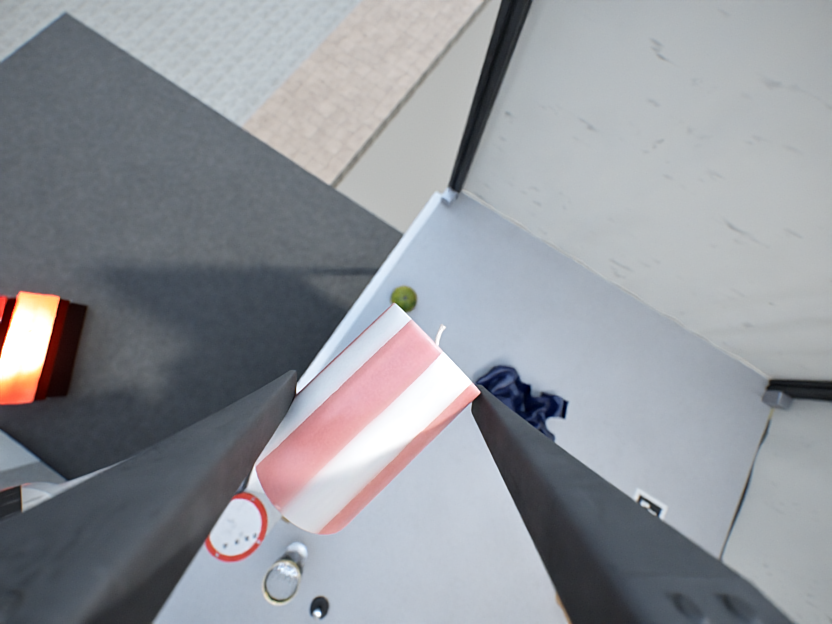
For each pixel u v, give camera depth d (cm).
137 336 152.6
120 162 170.5
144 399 147.0
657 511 76.8
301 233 168.5
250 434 9.6
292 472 11.8
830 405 74.4
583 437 79.4
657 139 50.3
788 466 74.3
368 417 11.9
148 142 174.0
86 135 172.5
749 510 76.4
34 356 127.3
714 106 43.2
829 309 58.8
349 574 70.2
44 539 5.3
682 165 51.7
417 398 12.0
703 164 49.7
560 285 87.4
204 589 68.0
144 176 169.7
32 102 174.6
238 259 163.5
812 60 35.1
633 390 82.6
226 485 8.4
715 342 85.7
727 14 35.6
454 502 74.5
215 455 8.0
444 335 82.6
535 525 8.6
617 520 7.3
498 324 84.1
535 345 83.5
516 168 72.9
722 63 38.8
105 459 141.0
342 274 165.2
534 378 81.7
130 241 162.0
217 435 8.7
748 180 48.4
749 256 58.9
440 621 69.4
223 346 154.0
